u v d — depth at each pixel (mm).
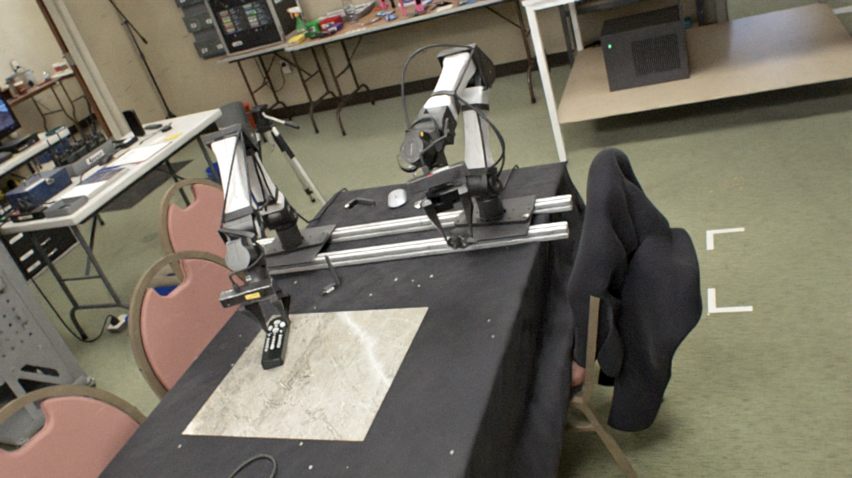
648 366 1712
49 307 4182
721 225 2858
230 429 1431
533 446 1502
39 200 3348
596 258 1466
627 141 3797
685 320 1527
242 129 1670
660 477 1914
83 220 3168
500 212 1769
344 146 5123
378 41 5611
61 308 4115
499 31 5266
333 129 5562
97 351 3517
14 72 7928
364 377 1449
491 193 1716
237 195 1641
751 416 1998
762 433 1937
